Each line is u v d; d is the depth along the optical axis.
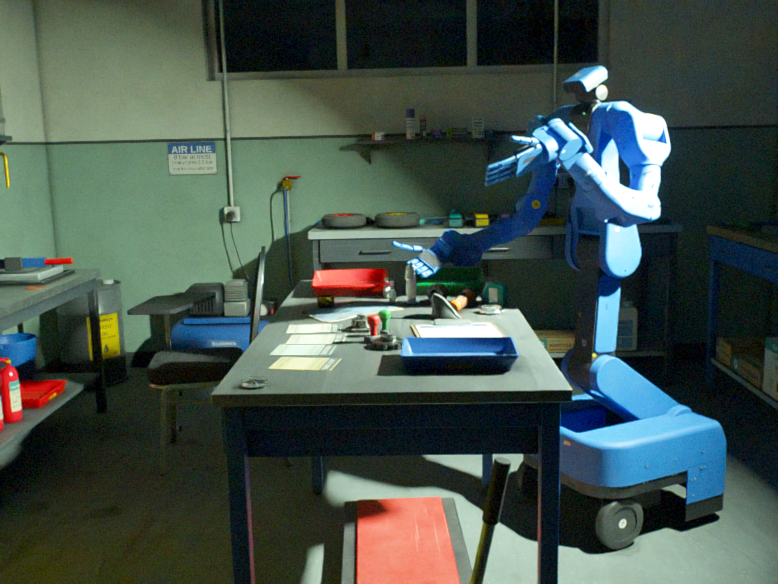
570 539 2.899
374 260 4.552
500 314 2.497
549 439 1.770
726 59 4.910
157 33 4.979
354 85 4.998
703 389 4.585
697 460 2.896
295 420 1.784
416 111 5.014
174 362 3.588
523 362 1.949
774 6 4.851
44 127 5.094
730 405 4.302
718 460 2.944
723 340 4.378
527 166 2.364
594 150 2.752
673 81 4.940
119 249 5.211
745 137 4.983
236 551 1.835
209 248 5.193
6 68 4.623
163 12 4.957
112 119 5.075
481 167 5.059
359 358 2.021
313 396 1.748
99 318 4.370
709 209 5.062
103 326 4.853
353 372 1.897
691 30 4.888
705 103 4.957
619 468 2.748
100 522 3.118
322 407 1.777
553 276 5.160
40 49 5.015
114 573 2.739
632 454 2.753
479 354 2.016
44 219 5.069
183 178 5.123
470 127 5.021
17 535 3.028
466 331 2.254
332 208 5.128
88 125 5.085
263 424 1.787
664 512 3.090
